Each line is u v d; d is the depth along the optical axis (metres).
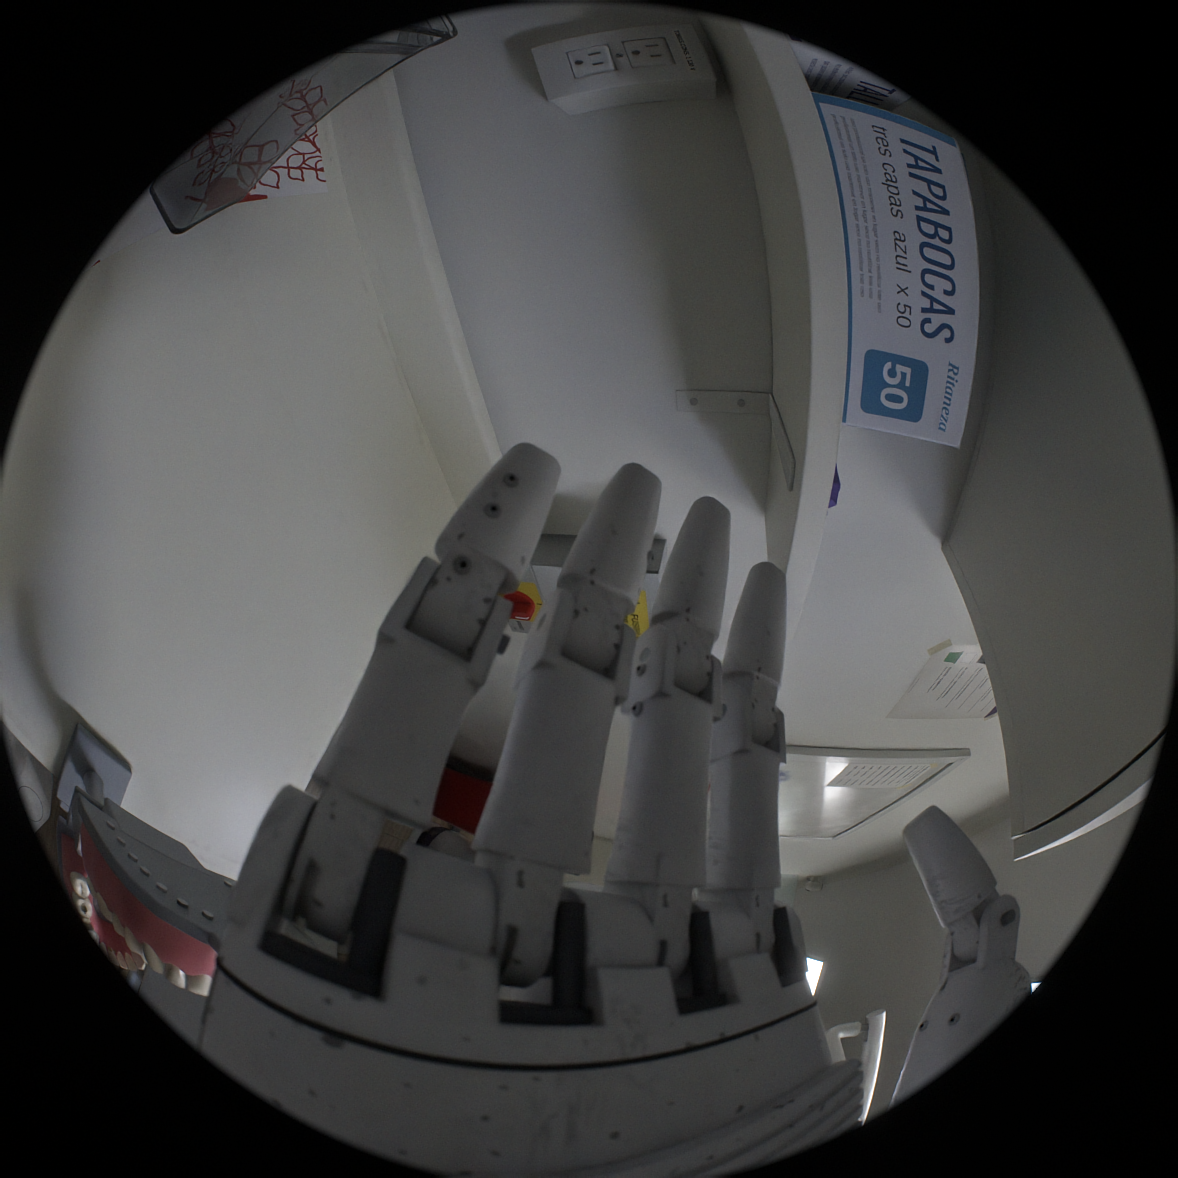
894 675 0.448
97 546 0.087
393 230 0.198
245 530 0.197
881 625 0.397
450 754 1.615
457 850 0.949
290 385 0.205
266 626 0.220
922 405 0.130
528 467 0.060
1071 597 0.097
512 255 0.236
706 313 0.239
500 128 0.136
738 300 0.222
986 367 0.154
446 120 0.125
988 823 0.721
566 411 0.342
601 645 0.059
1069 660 0.094
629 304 0.251
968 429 0.202
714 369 0.272
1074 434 0.074
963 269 0.065
